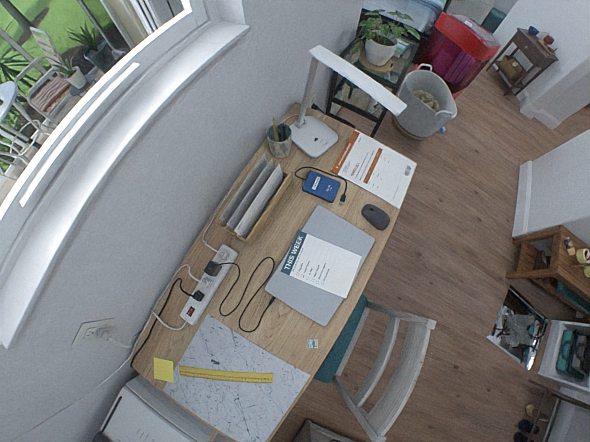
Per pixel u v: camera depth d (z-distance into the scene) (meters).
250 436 0.531
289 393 0.576
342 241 0.694
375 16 1.779
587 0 0.958
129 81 0.330
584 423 0.800
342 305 0.656
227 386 0.580
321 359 0.609
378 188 0.761
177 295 0.662
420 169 1.623
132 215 0.420
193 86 0.394
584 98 1.360
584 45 1.114
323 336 0.630
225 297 0.660
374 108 1.198
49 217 0.277
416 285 1.377
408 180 0.771
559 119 1.686
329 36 0.817
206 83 0.421
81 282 0.346
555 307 1.269
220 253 0.624
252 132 0.734
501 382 1.135
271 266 0.692
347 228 0.705
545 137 1.788
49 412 0.337
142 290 0.570
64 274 0.302
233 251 0.674
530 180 1.465
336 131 0.831
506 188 1.587
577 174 1.010
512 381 1.128
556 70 1.422
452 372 1.189
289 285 0.657
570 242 0.949
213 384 0.581
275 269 0.689
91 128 0.311
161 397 0.620
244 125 0.663
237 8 0.370
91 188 0.291
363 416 0.558
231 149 0.672
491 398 1.106
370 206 0.721
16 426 0.255
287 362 0.607
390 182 0.768
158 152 0.408
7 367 0.225
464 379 1.167
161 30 0.328
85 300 0.370
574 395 0.948
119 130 0.322
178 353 0.608
